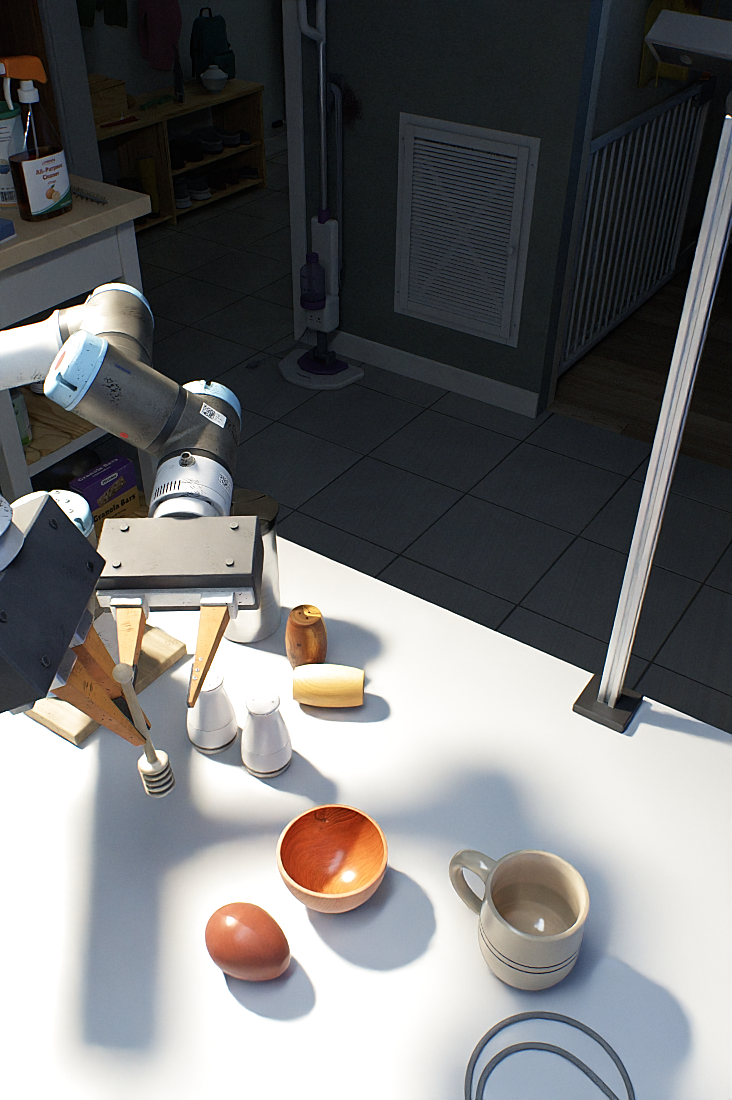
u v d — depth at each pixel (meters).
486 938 0.827
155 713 1.098
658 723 1.093
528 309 2.883
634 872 0.943
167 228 4.317
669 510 2.674
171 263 4.002
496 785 1.023
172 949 0.877
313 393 3.165
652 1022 0.829
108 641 1.092
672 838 0.974
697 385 3.232
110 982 0.852
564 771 1.039
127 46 4.188
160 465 0.801
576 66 2.458
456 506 2.680
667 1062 0.803
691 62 0.735
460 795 1.013
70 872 0.937
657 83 3.089
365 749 1.060
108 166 4.331
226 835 0.972
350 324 3.300
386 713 1.101
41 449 2.010
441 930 0.894
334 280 3.086
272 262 4.020
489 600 2.374
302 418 3.041
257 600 0.744
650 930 0.895
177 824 0.981
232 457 0.821
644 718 1.098
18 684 0.531
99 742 1.064
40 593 0.561
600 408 3.107
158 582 0.726
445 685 1.136
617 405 3.123
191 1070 0.795
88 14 3.834
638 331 3.546
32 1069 0.794
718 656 2.229
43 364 0.867
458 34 2.590
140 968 0.862
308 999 0.842
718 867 0.948
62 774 1.029
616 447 2.925
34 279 1.842
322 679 1.080
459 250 2.903
